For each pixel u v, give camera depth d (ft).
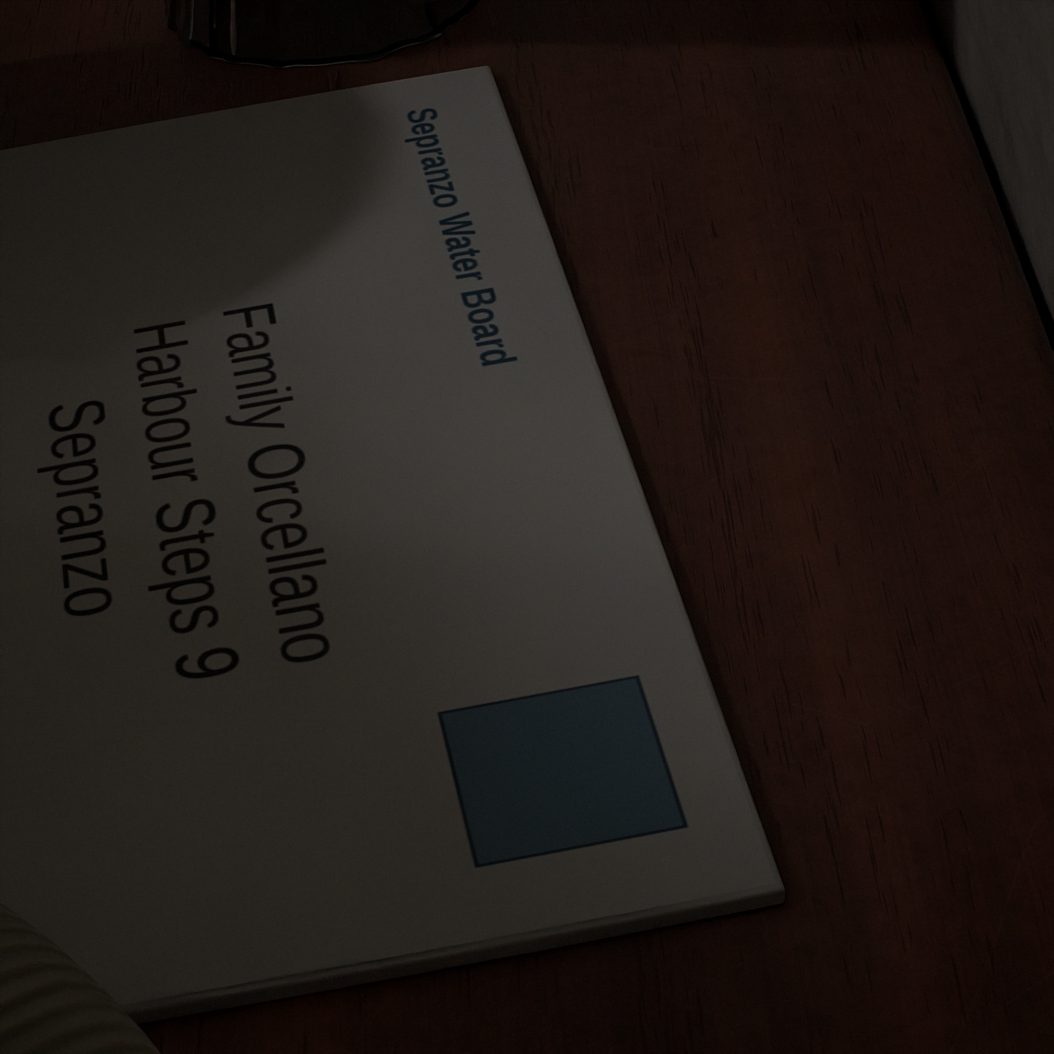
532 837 1.199
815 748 1.243
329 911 1.174
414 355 1.485
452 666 1.289
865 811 1.210
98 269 1.576
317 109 1.697
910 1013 1.117
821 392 1.449
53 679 1.303
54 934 1.174
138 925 1.175
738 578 1.339
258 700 1.281
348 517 1.381
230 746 1.258
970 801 1.209
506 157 1.634
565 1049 1.118
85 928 1.175
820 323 1.497
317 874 1.191
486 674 1.283
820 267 1.539
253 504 1.395
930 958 1.140
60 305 1.551
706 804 1.206
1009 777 1.218
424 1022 1.135
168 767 1.250
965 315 1.493
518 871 1.184
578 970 1.151
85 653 1.316
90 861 1.207
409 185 1.618
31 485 1.423
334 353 1.492
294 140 1.670
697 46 1.743
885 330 1.488
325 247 1.574
